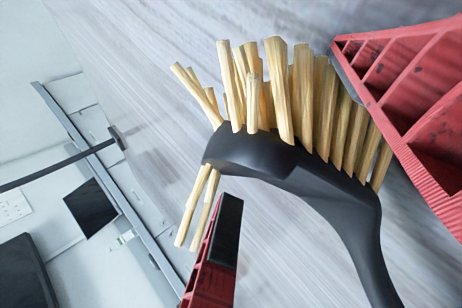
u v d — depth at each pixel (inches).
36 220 63.66
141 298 55.53
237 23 5.48
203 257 3.48
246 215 10.94
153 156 20.04
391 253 5.48
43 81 64.05
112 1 10.14
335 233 6.62
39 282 54.05
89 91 62.40
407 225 4.80
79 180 70.57
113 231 63.20
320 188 3.49
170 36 8.02
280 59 2.41
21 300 52.72
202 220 3.43
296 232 8.23
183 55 8.00
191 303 3.02
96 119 57.34
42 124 70.48
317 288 9.16
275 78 2.47
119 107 20.21
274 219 8.99
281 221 8.65
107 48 14.11
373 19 3.51
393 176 4.47
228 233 3.85
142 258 59.39
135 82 13.44
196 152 11.78
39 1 55.74
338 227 4.25
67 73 66.01
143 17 8.80
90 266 58.41
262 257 12.11
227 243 3.72
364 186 3.22
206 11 6.07
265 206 9.02
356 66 2.06
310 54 2.59
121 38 11.57
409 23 3.27
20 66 60.05
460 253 4.41
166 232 43.72
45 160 73.42
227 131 2.90
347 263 6.91
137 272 58.32
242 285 18.78
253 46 2.97
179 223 27.96
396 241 5.20
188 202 3.11
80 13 14.39
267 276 13.00
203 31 6.56
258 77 2.04
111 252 60.35
